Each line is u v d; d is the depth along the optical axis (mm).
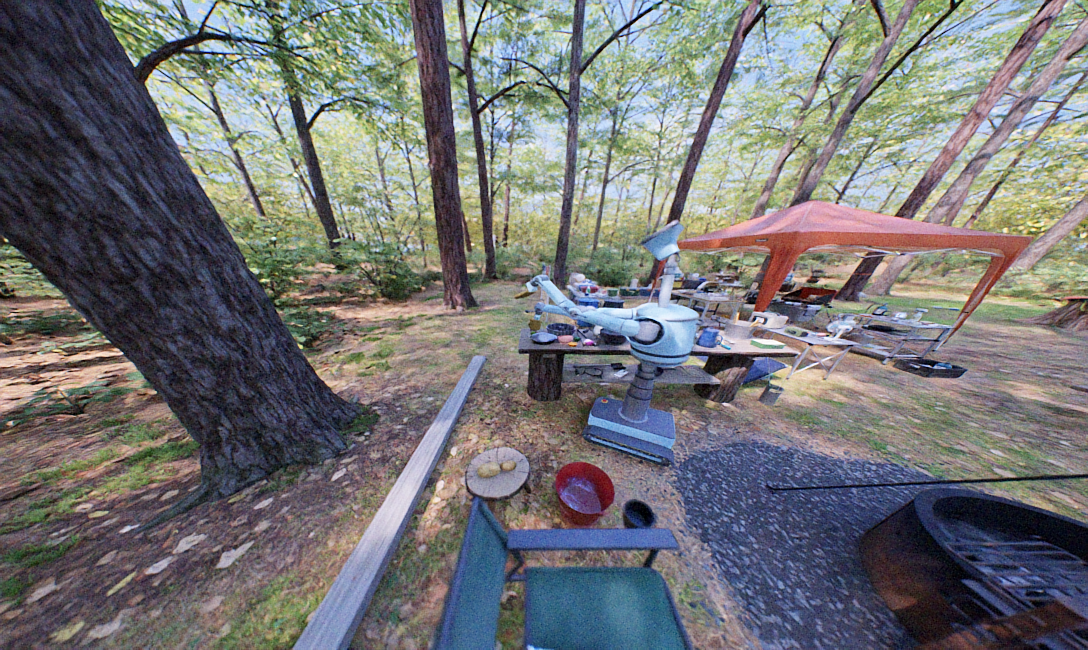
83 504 1213
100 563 986
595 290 4803
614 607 675
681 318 1190
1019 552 761
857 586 968
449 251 5165
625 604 683
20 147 679
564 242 8747
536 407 2075
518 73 11558
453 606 403
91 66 732
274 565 993
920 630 826
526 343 1880
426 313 5329
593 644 615
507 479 1091
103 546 1044
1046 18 5308
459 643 438
